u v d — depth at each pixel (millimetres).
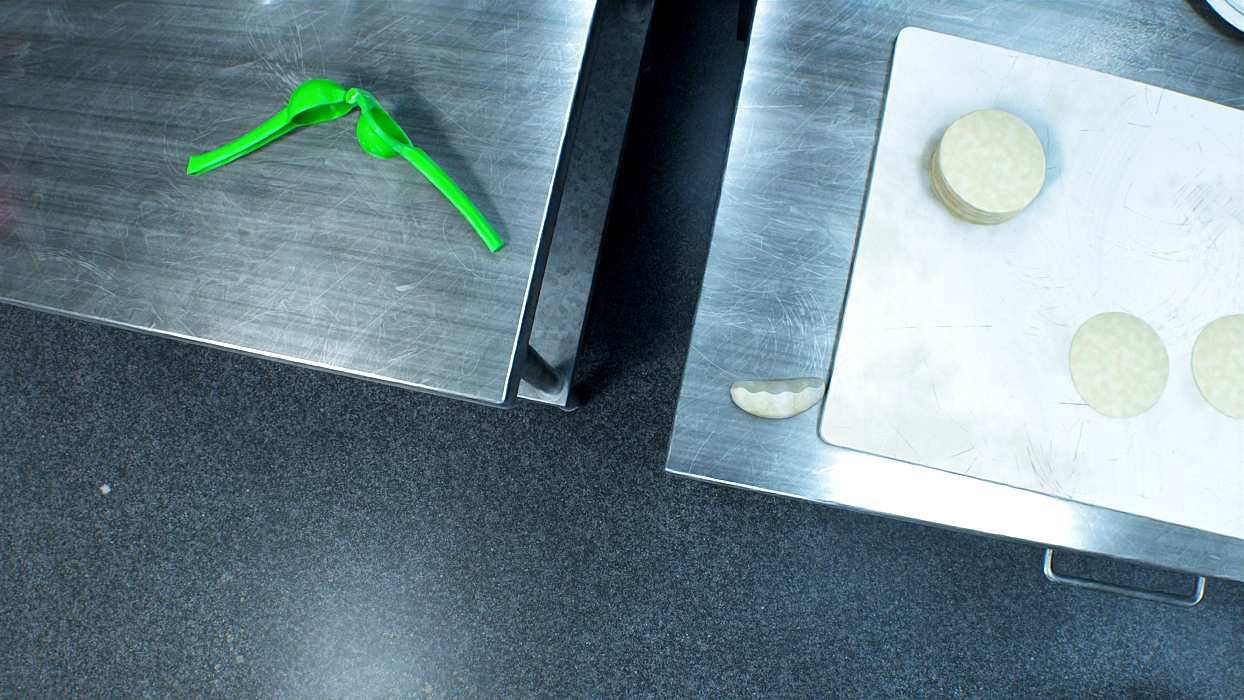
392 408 1718
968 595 1579
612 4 1540
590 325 1708
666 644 1614
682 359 1684
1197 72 771
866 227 764
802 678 1584
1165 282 735
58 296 881
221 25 908
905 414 739
